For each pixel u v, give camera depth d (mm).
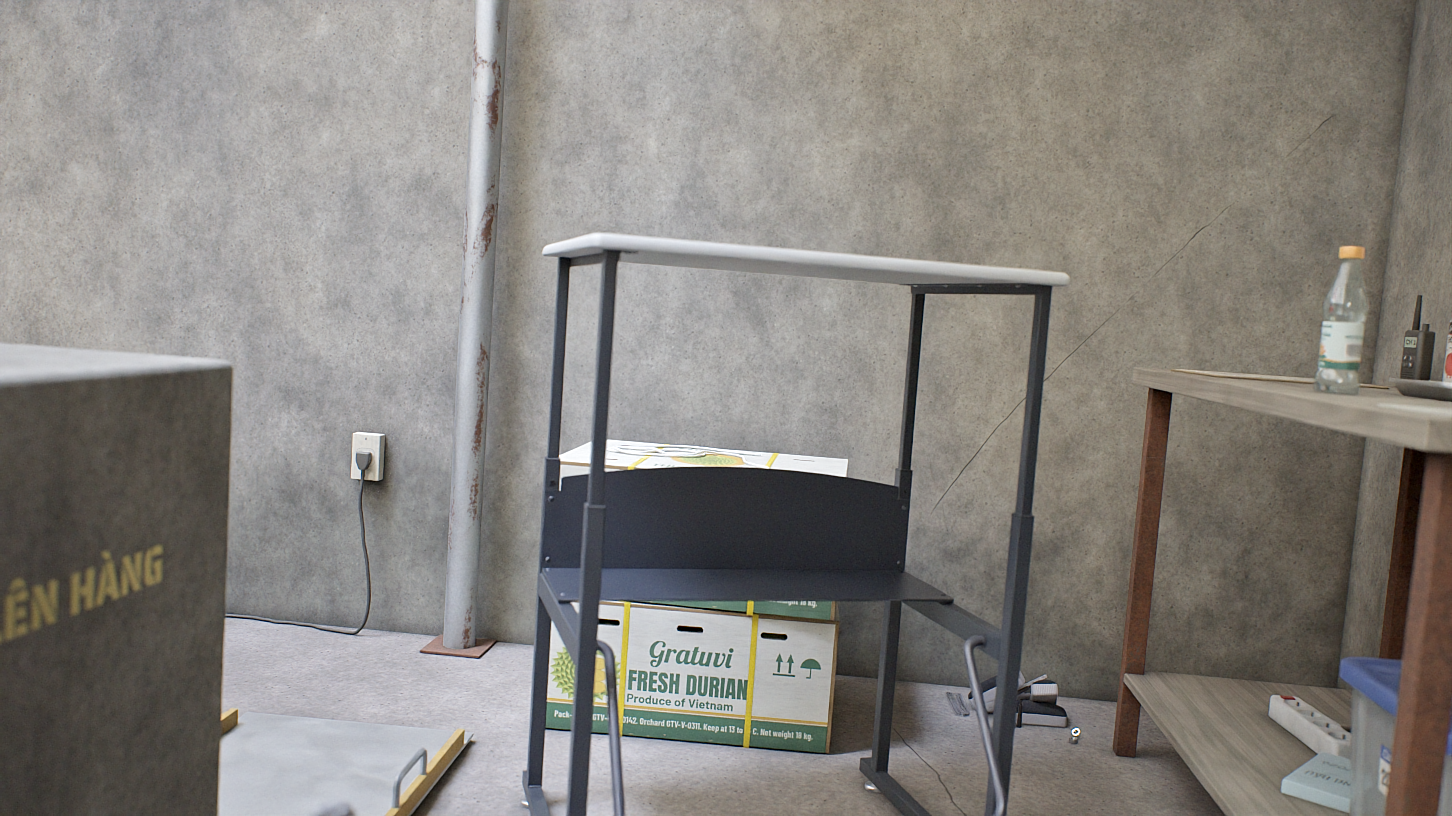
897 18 2853
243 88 3023
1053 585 2923
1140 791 2363
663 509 2084
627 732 2462
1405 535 2458
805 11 2873
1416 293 2628
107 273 3096
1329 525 2848
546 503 2028
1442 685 1292
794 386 2946
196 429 1427
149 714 1374
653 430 2989
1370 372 2812
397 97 2986
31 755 1172
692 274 2949
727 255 1608
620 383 2988
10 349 1430
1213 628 2893
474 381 2905
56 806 1217
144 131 3057
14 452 1114
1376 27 2751
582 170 2955
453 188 2990
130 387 1288
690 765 2335
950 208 2876
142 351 3104
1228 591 2883
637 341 2975
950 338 2900
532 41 2942
